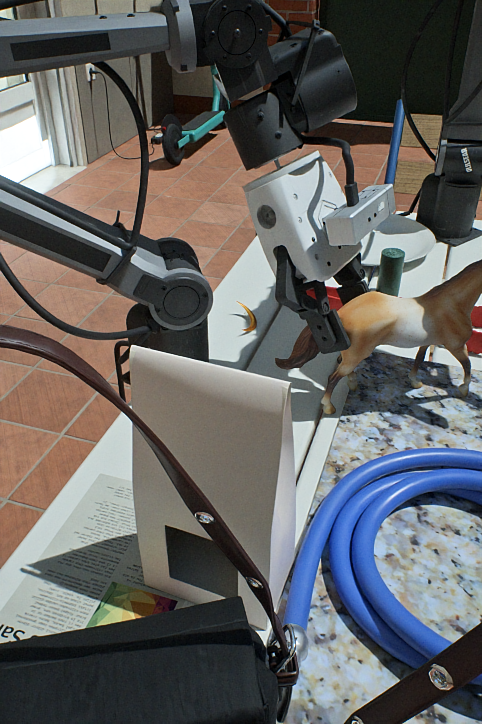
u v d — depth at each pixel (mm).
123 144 3903
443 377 713
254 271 931
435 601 482
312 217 561
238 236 2796
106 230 591
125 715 311
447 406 671
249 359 759
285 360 653
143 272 582
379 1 3841
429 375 716
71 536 535
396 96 4091
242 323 813
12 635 462
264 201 553
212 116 3866
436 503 561
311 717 413
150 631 354
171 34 496
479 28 879
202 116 3911
